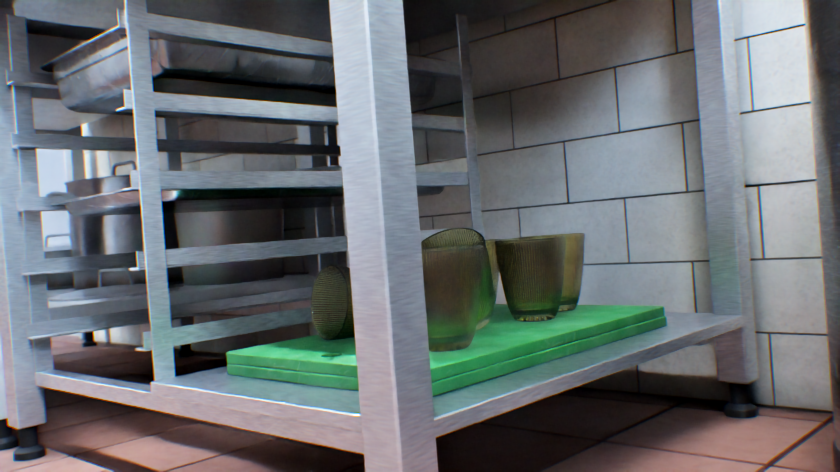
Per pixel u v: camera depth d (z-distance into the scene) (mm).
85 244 1634
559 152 1269
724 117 1011
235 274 1546
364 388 575
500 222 1360
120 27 847
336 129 1535
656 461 869
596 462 882
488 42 1355
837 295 744
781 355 1048
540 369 742
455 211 1430
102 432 1218
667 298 1155
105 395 940
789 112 1024
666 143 1143
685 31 1114
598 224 1228
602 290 1230
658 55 1143
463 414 605
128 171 2290
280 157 1782
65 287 1921
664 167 1147
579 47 1233
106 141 1175
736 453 875
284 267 1796
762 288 1060
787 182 1032
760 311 1063
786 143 1028
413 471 562
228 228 1537
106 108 1093
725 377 1029
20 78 1091
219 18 1221
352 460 961
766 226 1052
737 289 1012
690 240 1126
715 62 1015
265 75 1014
